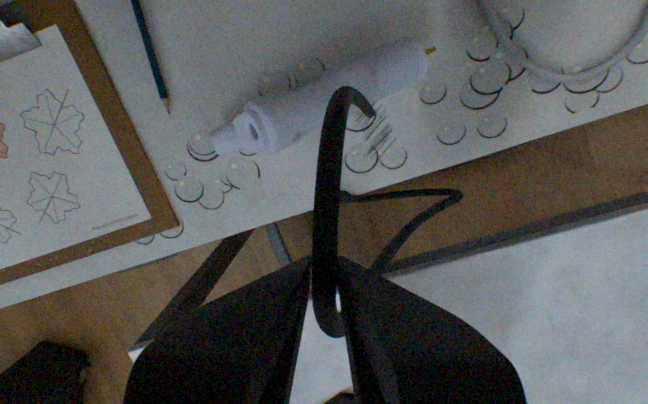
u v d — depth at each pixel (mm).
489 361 71
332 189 129
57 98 462
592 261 438
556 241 436
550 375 480
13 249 524
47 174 490
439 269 459
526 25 396
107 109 460
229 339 78
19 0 438
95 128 467
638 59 395
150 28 435
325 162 131
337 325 148
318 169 132
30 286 544
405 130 435
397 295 103
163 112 459
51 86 459
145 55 443
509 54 404
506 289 457
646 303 444
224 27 426
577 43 396
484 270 454
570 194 1159
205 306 93
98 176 483
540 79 407
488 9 389
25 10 440
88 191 490
